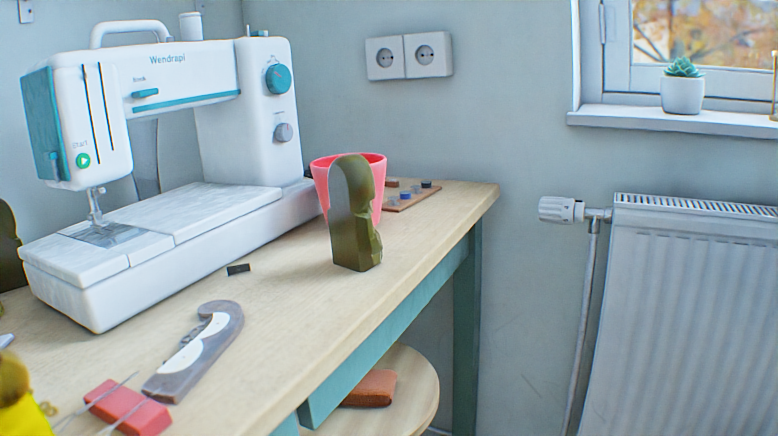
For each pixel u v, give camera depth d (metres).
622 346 0.746
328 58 0.974
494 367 1.010
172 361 0.358
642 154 0.723
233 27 1.029
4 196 0.621
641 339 0.724
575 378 0.837
